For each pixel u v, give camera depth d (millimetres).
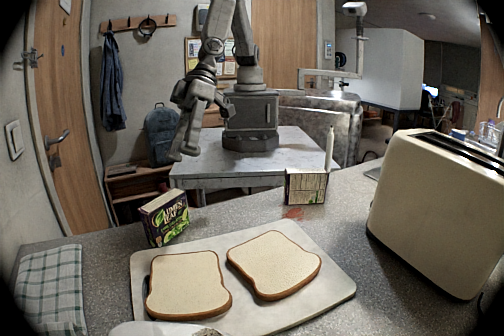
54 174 635
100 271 307
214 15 462
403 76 2481
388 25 4579
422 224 281
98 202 1335
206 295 268
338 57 2801
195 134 377
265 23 2053
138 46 1624
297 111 1763
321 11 2251
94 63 1493
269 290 278
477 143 1017
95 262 323
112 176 1634
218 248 370
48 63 592
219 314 253
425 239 276
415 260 292
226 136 916
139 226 427
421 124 5045
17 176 362
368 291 286
